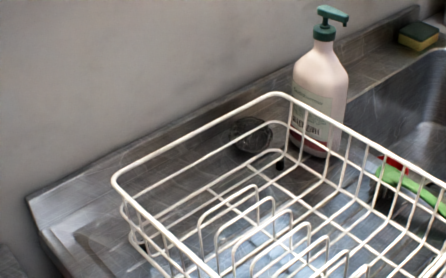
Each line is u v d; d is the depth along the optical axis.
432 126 1.254
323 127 0.816
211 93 0.873
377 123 1.100
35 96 0.650
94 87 0.708
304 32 0.967
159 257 0.704
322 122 0.812
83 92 0.700
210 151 0.872
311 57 0.780
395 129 1.175
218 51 0.838
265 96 0.779
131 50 0.722
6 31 0.581
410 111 1.195
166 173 0.831
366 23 1.100
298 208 0.772
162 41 0.752
